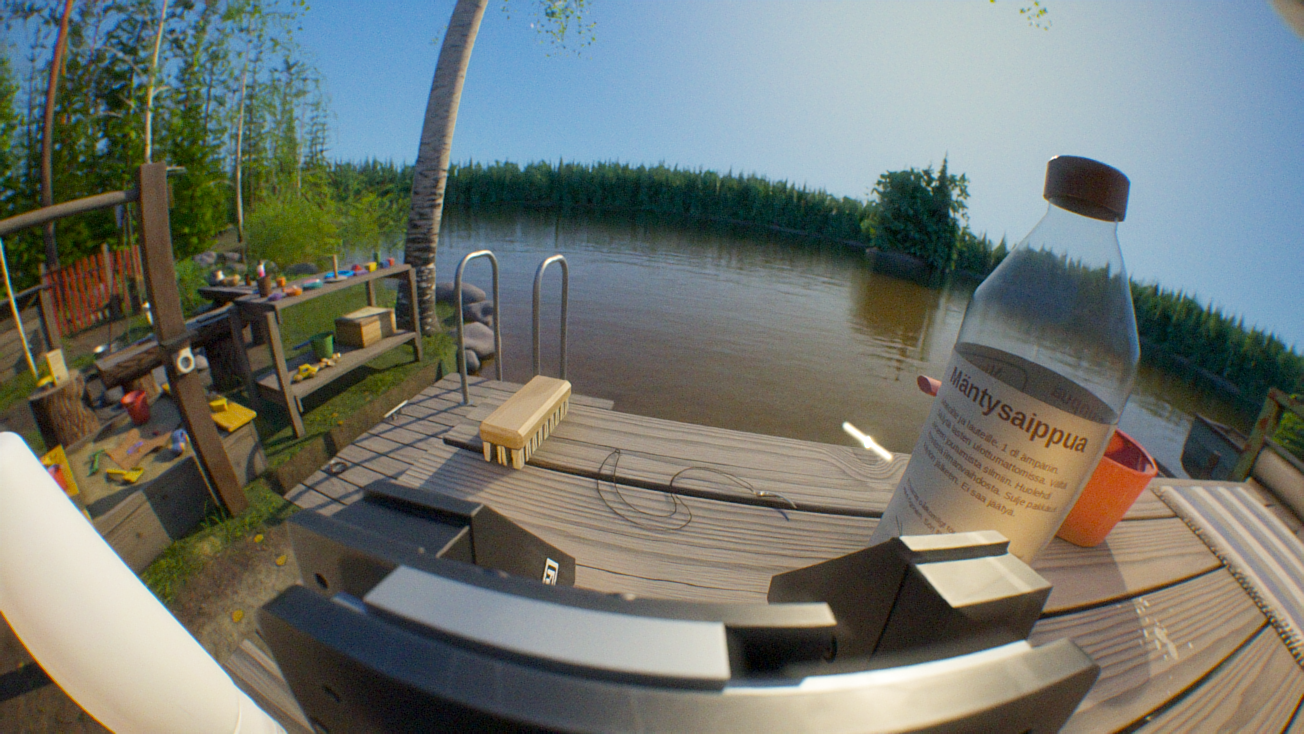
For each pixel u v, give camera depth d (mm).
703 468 303
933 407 157
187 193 6313
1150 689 72
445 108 2067
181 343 692
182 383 707
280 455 1277
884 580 62
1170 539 180
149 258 531
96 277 1917
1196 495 222
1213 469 836
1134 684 83
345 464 1318
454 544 55
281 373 1282
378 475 1322
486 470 270
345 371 1680
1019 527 109
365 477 1294
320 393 1788
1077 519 203
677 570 210
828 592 85
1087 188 82
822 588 89
